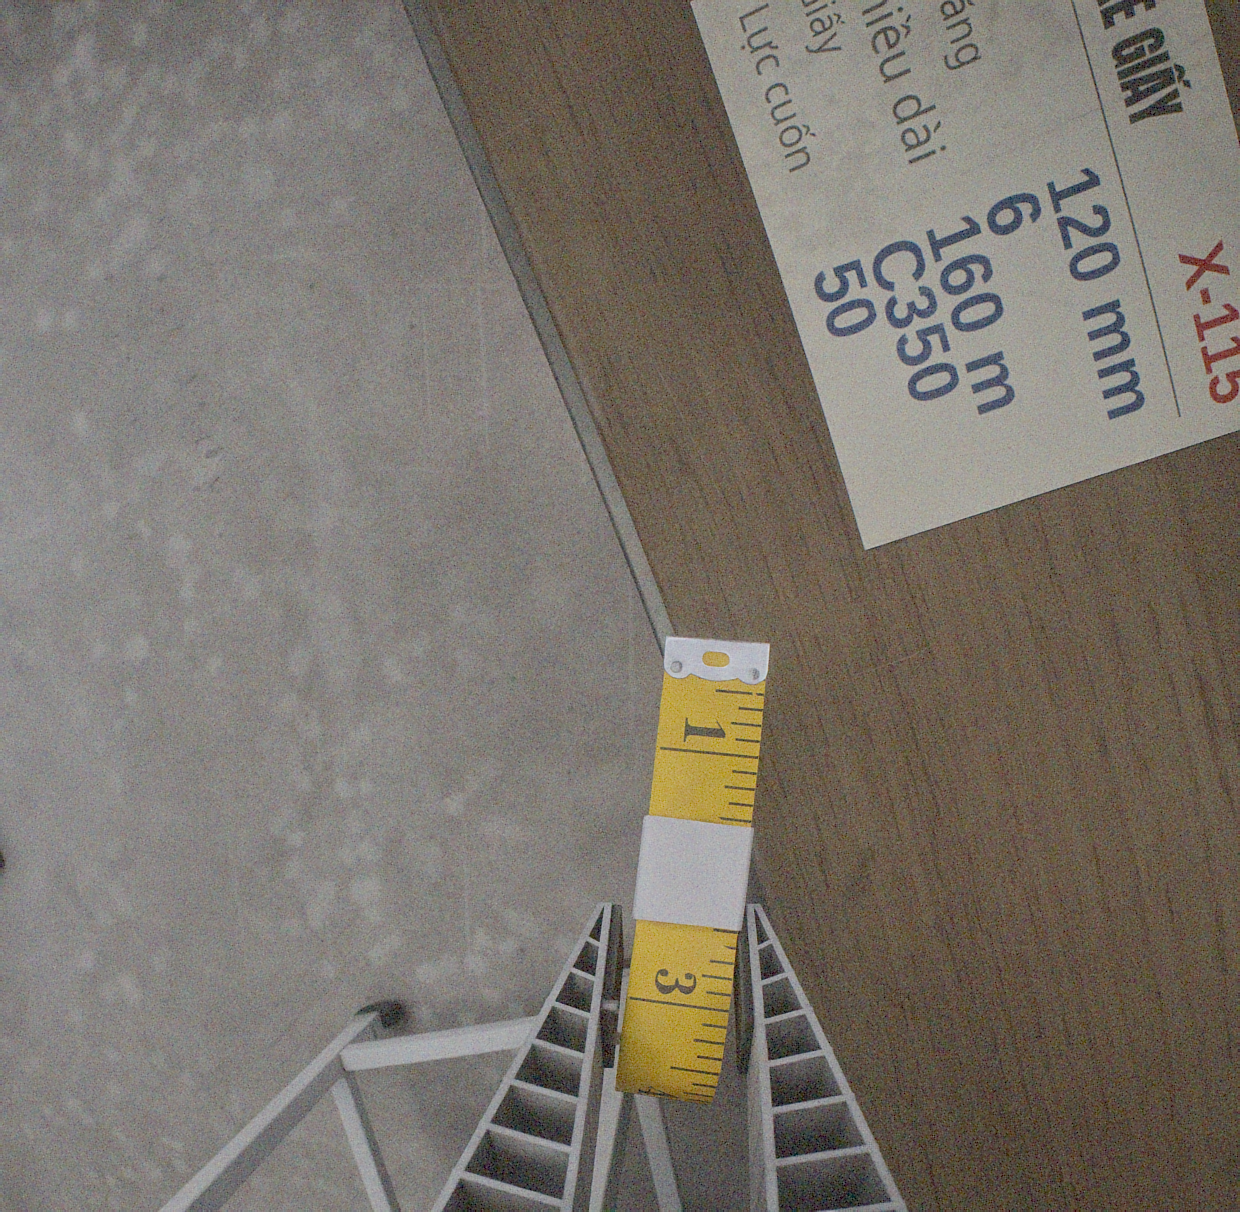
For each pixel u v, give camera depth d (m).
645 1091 0.158
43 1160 1.551
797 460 0.189
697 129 0.176
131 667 1.218
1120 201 0.155
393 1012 1.179
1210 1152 0.198
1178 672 0.175
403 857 1.166
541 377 0.955
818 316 0.179
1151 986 0.194
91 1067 1.445
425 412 1.005
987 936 0.203
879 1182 0.107
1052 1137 0.210
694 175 0.178
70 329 1.110
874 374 0.179
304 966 1.256
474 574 1.041
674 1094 0.157
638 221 0.185
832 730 0.203
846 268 0.174
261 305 1.026
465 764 1.107
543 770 1.079
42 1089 1.499
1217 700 0.174
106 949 1.364
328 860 1.200
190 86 0.975
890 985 0.214
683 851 0.155
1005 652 0.186
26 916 1.402
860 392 0.181
